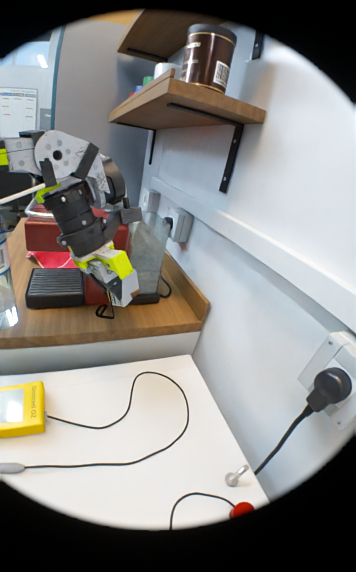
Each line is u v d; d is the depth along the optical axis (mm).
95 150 283
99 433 369
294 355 340
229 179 489
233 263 486
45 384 429
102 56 816
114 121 858
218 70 358
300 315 333
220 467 345
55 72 800
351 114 238
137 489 301
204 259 594
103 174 308
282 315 366
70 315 519
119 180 334
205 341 589
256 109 371
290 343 349
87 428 372
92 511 260
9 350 444
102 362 544
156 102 402
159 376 496
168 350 597
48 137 241
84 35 751
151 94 390
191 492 306
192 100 339
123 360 563
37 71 2499
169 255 770
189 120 538
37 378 437
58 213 308
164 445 369
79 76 832
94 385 450
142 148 1055
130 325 524
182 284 668
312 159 307
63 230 322
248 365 438
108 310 558
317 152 298
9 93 2517
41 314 504
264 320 403
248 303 443
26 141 232
